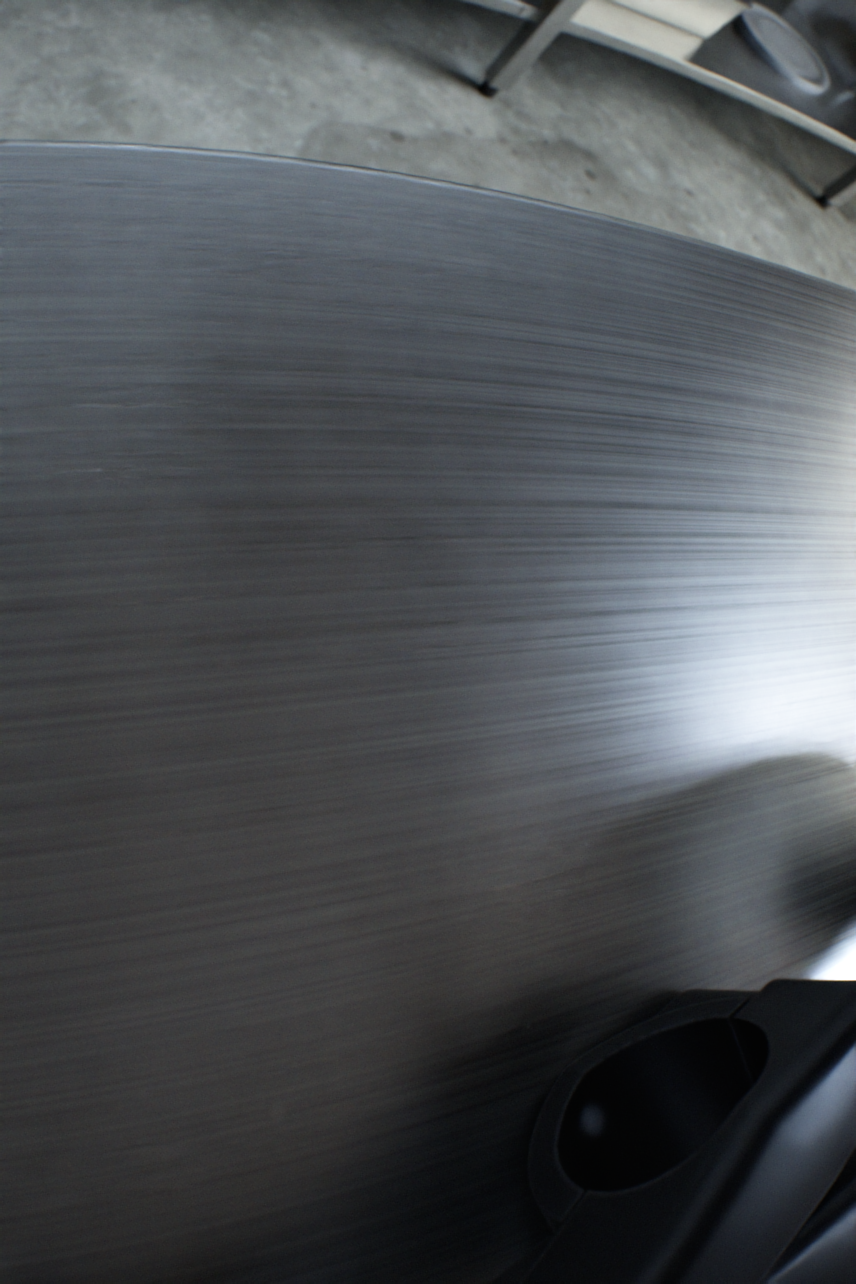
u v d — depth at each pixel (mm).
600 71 1610
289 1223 113
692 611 163
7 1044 105
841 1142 100
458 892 133
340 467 140
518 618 147
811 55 1623
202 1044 114
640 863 147
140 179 137
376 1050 123
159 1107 110
